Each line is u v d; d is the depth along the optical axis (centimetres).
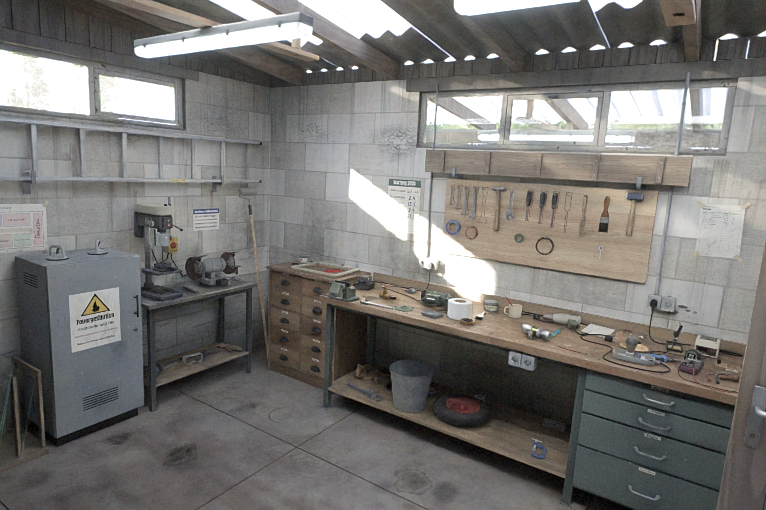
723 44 271.1
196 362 395.3
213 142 418.1
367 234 419.1
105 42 336.0
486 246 357.8
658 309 302.9
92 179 332.0
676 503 245.1
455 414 322.3
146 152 370.4
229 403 373.0
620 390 253.9
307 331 405.1
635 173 292.1
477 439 308.9
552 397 345.5
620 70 299.9
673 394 240.6
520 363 279.1
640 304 308.1
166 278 398.7
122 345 327.2
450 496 279.8
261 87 452.6
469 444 334.6
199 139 401.7
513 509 271.8
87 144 335.5
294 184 458.9
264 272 487.2
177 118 392.6
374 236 415.1
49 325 289.2
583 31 295.3
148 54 276.2
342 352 400.2
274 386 405.5
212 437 326.0
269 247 486.5
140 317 335.1
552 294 337.8
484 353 370.6
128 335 329.7
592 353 268.3
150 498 264.7
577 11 272.4
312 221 451.6
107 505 257.6
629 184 304.1
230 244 447.6
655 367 252.9
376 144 404.3
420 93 379.1
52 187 321.4
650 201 296.7
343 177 426.5
